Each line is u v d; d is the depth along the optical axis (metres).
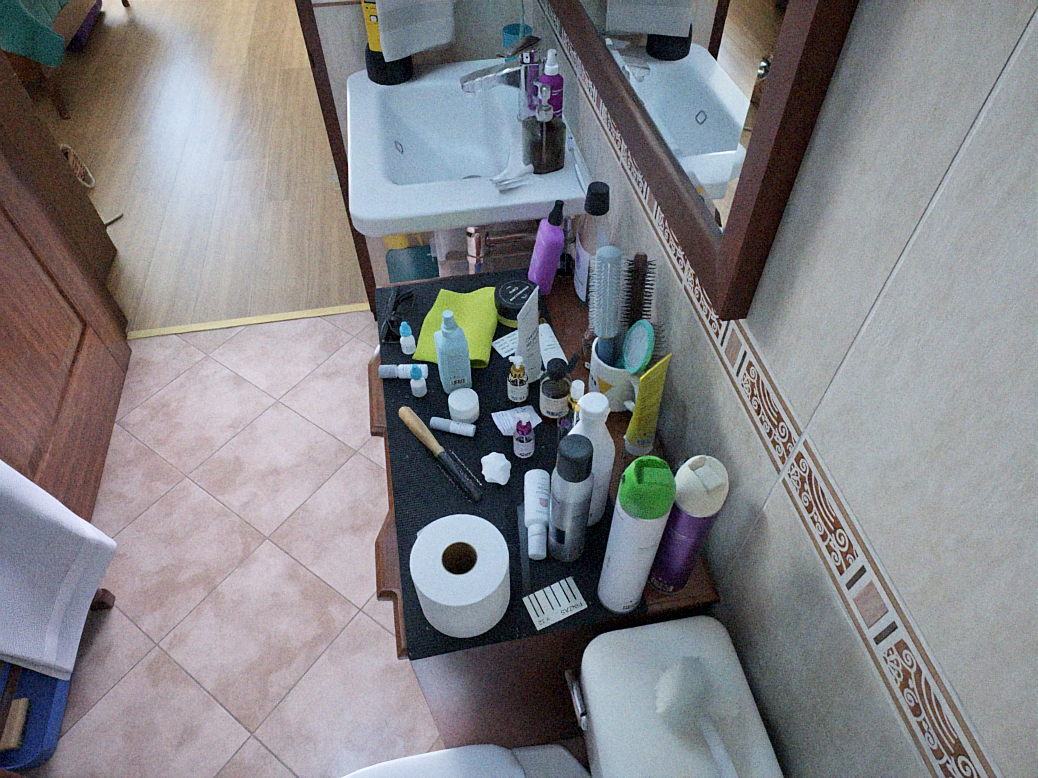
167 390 2.008
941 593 0.459
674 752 0.713
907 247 0.445
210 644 1.514
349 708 1.424
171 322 2.200
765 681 0.771
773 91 0.528
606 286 0.901
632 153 0.888
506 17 1.550
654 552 0.708
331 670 1.475
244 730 1.397
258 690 1.449
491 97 1.459
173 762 1.359
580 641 0.921
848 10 0.461
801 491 0.628
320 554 1.656
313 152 2.884
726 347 0.749
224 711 1.422
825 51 0.481
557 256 1.135
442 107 1.516
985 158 0.374
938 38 0.395
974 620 0.431
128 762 1.360
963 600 0.439
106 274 2.347
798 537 0.646
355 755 1.365
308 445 1.873
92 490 1.742
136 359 2.093
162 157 2.866
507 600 0.812
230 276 2.350
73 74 3.386
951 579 0.447
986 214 0.379
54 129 3.027
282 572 1.626
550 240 1.109
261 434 1.899
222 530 1.701
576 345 1.121
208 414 1.947
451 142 1.550
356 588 1.598
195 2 3.999
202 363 2.080
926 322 0.437
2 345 1.473
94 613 1.563
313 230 2.521
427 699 1.002
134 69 3.419
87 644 1.516
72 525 1.377
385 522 0.912
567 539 0.814
